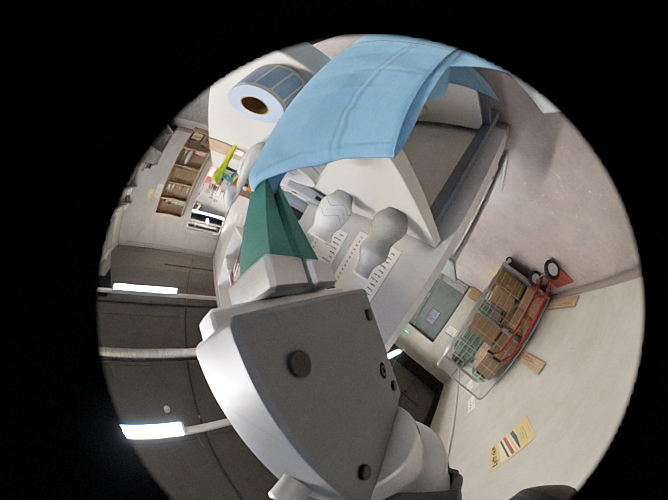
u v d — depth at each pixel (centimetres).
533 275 131.1
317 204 56.3
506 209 94.8
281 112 7.0
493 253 186.5
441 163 46.8
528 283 143.7
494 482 48.7
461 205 44.6
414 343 557.9
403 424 7.1
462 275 430.5
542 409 62.5
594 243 31.6
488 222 133.4
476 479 65.6
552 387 65.6
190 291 248.1
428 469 5.7
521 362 139.8
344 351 5.4
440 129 44.8
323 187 46.0
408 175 21.6
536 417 63.3
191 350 128.9
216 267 235.3
